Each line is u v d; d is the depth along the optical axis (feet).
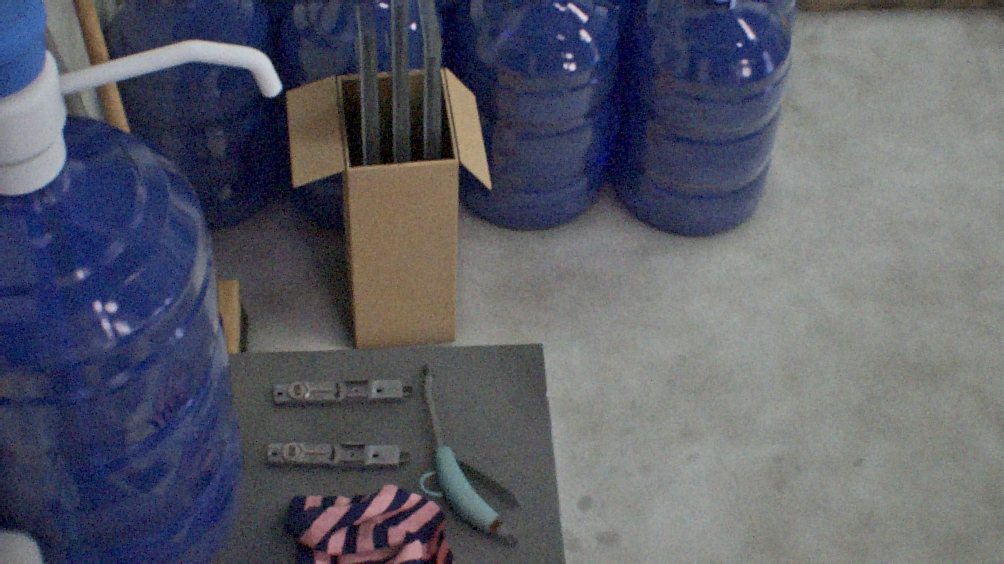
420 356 5.578
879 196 9.927
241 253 9.483
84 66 8.492
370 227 8.352
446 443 5.361
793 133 10.239
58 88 3.895
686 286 9.431
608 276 9.460
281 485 5.237
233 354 5.558
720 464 8.673
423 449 5.343
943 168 10.100
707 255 9.583
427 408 5.445
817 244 9.665
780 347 9.175
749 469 8.658
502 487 5.204
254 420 5.391
